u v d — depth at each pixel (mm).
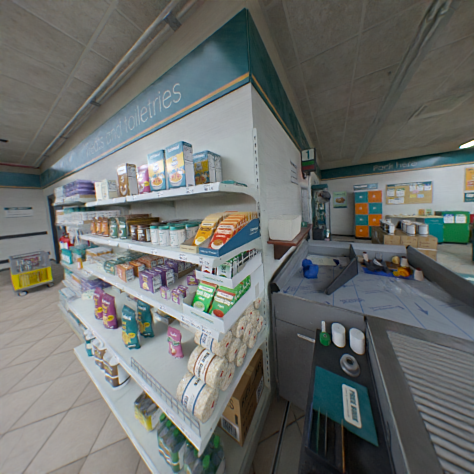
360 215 5152
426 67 1770
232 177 1092
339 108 2476
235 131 1061
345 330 835
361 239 5245
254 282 882
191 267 1266
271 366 1103
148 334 999
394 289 1110
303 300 935
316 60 1608
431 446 360
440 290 1113
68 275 2139
